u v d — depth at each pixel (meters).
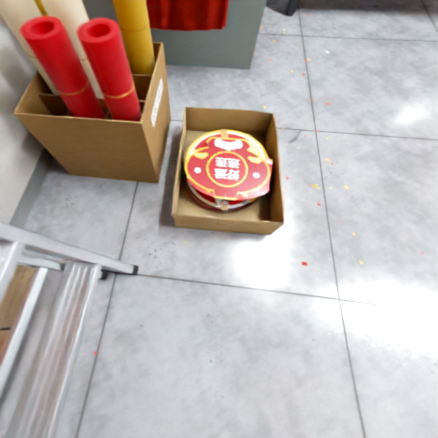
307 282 0.827
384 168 1.016
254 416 0.682
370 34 1.410
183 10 0.986
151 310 0.800
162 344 0.757
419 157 1.036
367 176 1.001
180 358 0.741
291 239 0.893
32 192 0.964
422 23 1.441
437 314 0.781
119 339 0.766
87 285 0.610
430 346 0.746
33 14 0.595
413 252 0.864
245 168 0.903
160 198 0.979
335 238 0.891
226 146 0.949
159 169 0.995
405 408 0.688
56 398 0.516
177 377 0.721
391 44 1.366
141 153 0.810
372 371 0.721
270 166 0.907
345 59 1.320
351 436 0.666
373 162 1.030
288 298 0.806
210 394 0.703
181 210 0.950
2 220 0.838
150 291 0.826
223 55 1.246
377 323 0.771
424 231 0.896
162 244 0.896
